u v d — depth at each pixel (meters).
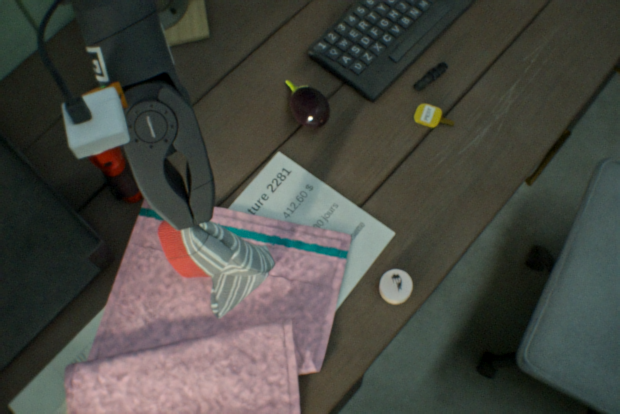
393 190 0.829
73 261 0.804
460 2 0.938
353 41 0.904
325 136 0.867
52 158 0.874
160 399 0.724
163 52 0.490
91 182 0.855
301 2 0.968
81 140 0.368
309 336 0.751
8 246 0.817
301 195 0.830
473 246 1.575
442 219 0.809
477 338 1.480
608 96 1.740
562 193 1.623
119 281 0.790
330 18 0.952
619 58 0.909
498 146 0.849
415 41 0.905
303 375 0.736
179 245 0.593
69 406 0.724
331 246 0.795
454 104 0.884
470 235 0.798
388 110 0.880
